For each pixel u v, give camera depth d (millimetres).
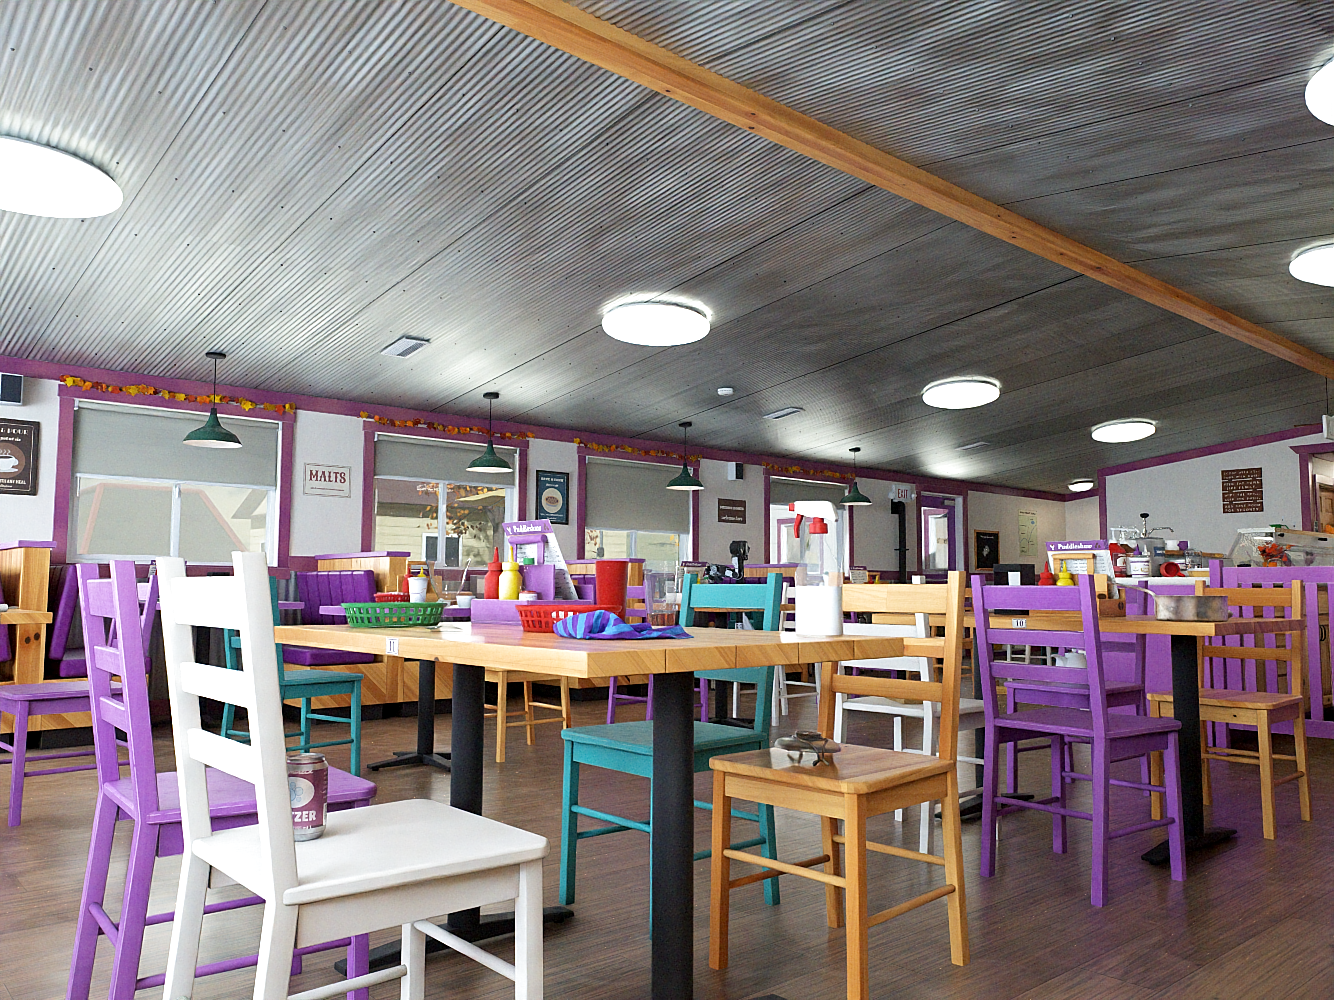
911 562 12204
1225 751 3938
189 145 4051
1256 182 4545
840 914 2521
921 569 12300
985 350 7551
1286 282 6175
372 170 4339
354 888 1334
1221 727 5191
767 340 6945
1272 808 3454
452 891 1443
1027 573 3790
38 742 5275
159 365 6549
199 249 4962
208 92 3729
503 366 7084
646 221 5008
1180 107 3814
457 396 7696
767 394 8291
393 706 6638
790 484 10878
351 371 6938
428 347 6583
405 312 5956
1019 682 4190
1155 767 3747
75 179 4081
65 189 4126
